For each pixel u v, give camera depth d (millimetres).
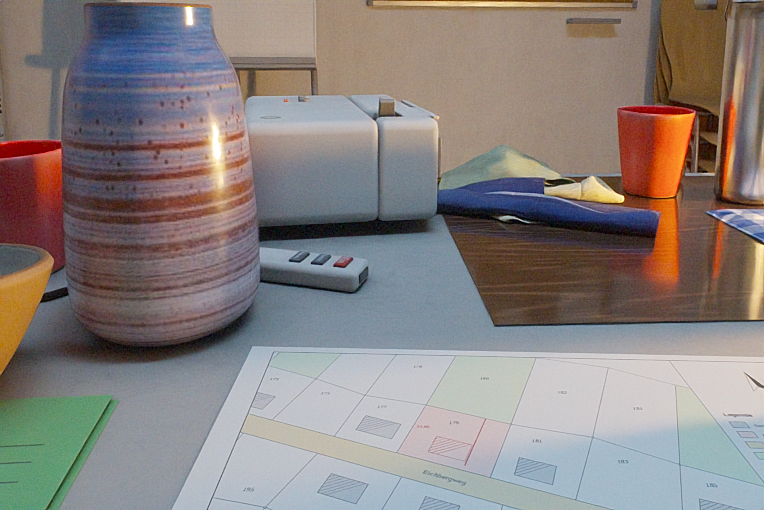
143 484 344
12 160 579
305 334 513
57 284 610
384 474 352
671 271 646
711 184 1010
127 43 447
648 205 887
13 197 588
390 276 634
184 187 456
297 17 2300
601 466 360
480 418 403
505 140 2947
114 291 457
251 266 514
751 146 868
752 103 858
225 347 492
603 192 881
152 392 431
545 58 2882
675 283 615
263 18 2294
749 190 880
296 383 442
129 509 326
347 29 2811
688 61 2748
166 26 455
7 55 2755
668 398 426
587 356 480
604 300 576
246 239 504
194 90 457
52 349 487
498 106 2914
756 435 388
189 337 482
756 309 559
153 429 391
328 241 736
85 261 462
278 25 2299
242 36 2295
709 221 815
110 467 357
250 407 413
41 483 338
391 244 727
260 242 732
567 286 607
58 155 614
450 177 989
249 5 2288
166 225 454
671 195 926
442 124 2916
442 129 2921
